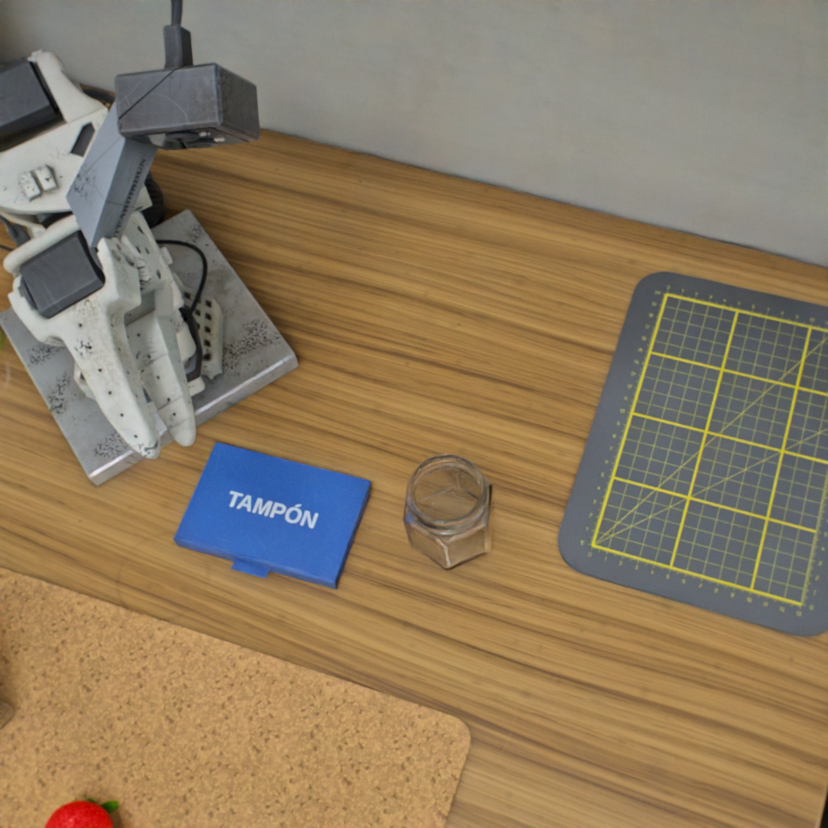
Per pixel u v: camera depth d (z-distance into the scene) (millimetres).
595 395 794
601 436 775
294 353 814
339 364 824
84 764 699
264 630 734
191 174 923
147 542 771
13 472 806
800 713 679
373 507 768
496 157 870
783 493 744
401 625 727
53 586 757
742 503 743
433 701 702
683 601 715
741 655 699
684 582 721
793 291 819
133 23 896
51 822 650
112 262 456
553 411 791
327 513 752
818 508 737
